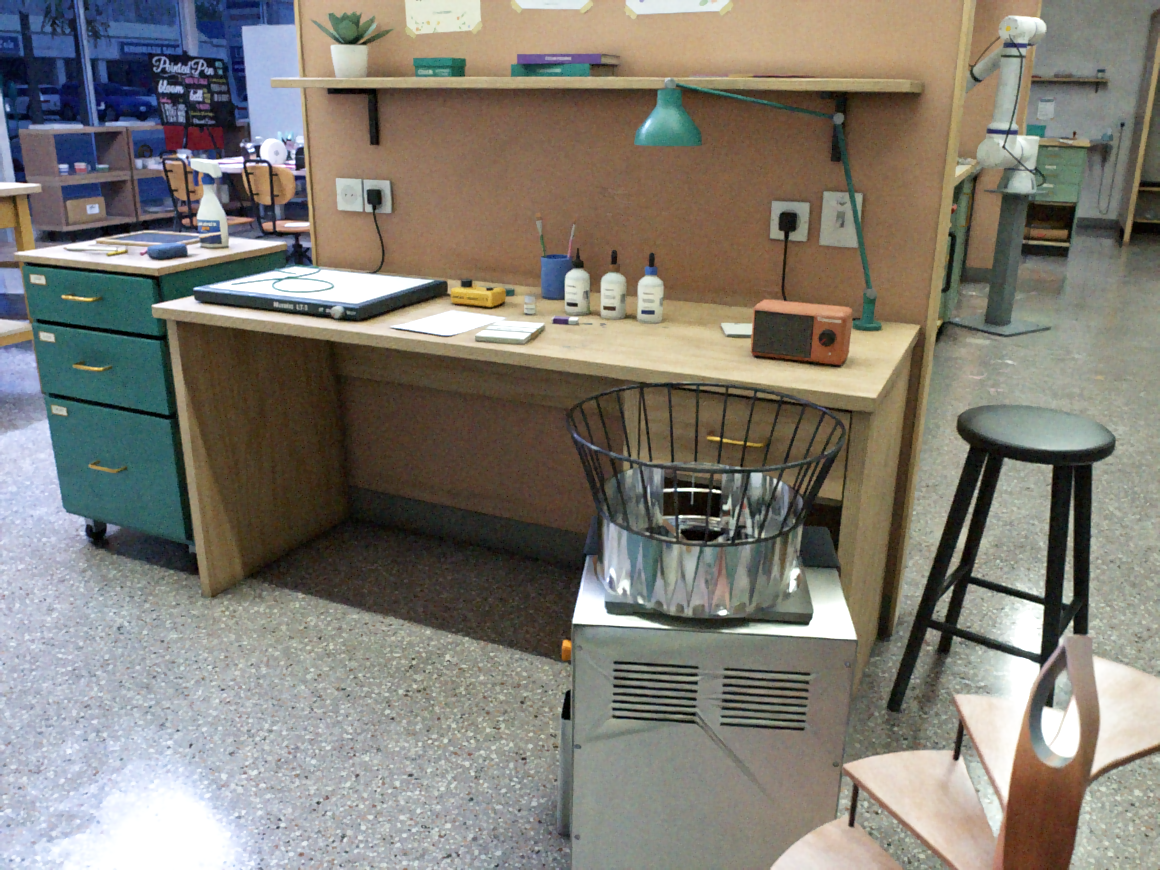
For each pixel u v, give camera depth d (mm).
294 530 2736
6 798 1755
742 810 1341
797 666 1260
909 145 2006
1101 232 9607
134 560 2668
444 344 1911
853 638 1234
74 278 2418
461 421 2686
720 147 2171
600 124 2272
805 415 1677
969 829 856
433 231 2547
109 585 2531
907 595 2523
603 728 1320
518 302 2277
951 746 1932
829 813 1328
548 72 2103
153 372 2395
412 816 1733
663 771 1333
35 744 1905
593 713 1314
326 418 2793
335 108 2563
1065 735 772
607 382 2437
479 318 2108
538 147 2354
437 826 1710
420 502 2826
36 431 3672
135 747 1903
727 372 1720
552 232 2405
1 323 4048
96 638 2283
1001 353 4937
